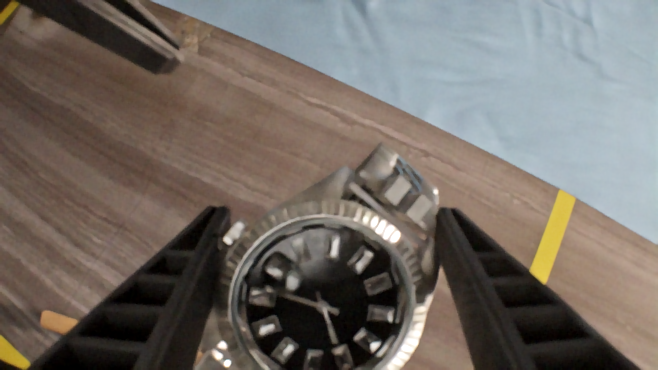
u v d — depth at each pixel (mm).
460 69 385
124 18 88
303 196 92
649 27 410
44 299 319
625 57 394
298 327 91
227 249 106
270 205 345
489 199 345
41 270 327
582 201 343
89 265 329
